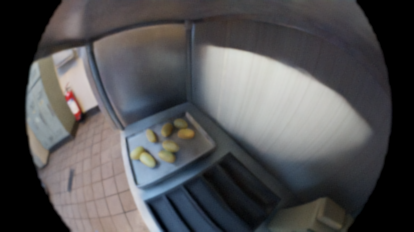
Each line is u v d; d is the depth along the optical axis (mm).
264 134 466
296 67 253
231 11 288
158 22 431
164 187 373
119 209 310
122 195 406
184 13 342
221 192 318
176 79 808
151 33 490
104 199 308
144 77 631
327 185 176
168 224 197
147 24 401
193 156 480
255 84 421
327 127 203
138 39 461
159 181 369
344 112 136
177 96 904
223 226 207
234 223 214
